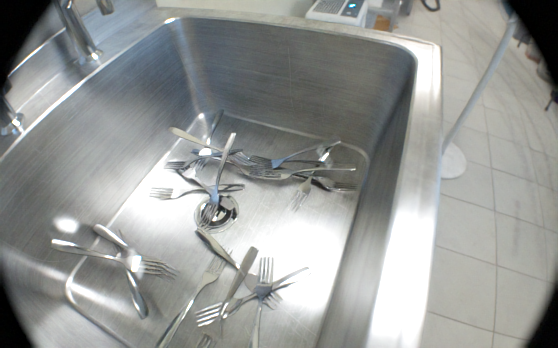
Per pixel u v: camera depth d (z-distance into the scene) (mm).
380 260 204
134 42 439
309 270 429
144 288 424
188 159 588
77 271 442
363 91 478
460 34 2309
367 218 345
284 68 508
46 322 267
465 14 2646
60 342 242
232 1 826
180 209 512
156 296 416
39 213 360
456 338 892
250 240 468
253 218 494
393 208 225
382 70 433
